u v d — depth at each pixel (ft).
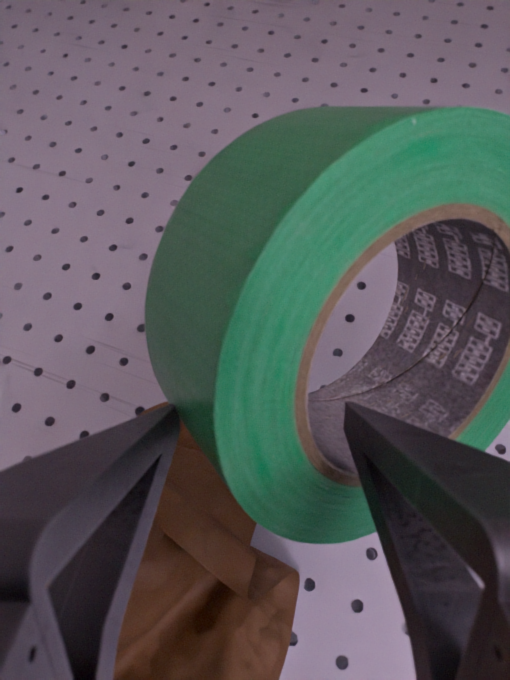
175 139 1.271
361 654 0.754
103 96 1.369
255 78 1.343
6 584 0.219
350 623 0.773
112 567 0.339
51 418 0.982
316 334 0.358
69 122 1.346
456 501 0.253
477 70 1.276
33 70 1.448
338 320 1.003
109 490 0.306
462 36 1.337
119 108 1.342
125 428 0.382
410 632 0.328
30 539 0.225
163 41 1.450
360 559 0.811
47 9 1.577
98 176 1.240
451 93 1.249
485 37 1.327
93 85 1.394
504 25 1.340
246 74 1.353
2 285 1.121
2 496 0.258
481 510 0.239
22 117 1.363
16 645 0.208
